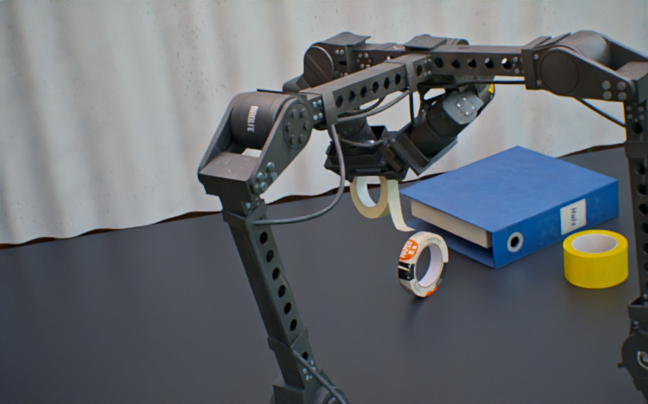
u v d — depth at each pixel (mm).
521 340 2112
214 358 2173
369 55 1821
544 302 2222
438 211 2471
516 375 2015
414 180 2905
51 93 2608
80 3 2545
